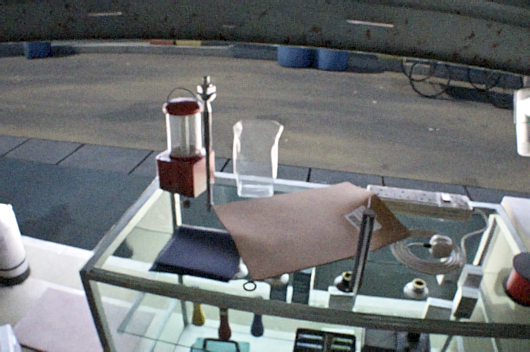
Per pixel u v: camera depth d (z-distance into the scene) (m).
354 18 1.357
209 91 0.772
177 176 0.936
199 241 0.793
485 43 1.302
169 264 0.724
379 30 1.360
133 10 1.473
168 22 1.475
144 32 1.507
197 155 0.947
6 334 1.396
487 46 1.305
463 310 0.888
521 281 0.646
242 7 1.407
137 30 1.508
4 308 1.691
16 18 1.561
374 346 0.783
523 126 0.980
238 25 1.439
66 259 2.070
